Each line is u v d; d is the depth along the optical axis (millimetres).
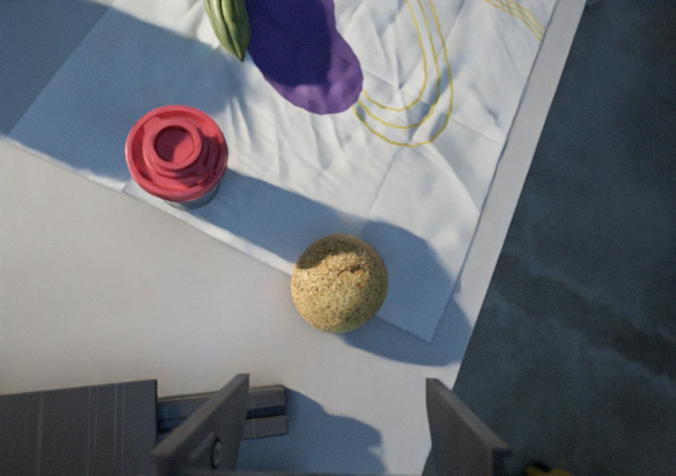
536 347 1326
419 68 421
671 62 1698
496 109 429
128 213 340
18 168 330
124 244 334
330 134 387
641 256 1474
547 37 463
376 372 351
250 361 334
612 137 1560
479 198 403
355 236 353
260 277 349
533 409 1282
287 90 388
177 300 333
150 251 337
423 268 377
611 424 1321
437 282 377
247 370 332
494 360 1290
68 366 309
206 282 340
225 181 359
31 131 337
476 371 1272
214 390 325
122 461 272
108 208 337
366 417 342
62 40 358
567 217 1448
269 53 392
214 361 329
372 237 374
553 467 1256
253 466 319
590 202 1480
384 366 354
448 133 412
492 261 393
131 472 272
